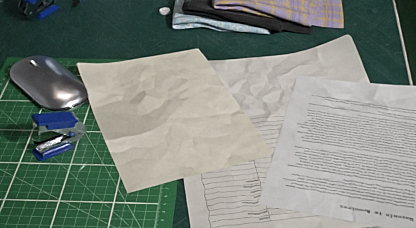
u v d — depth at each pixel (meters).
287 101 0.702
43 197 0.596
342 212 0.579
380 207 0.583
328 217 0.576
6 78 0.739
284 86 0.723
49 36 0.810
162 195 0.596
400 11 2.233
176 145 0.646
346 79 0.732
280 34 0.808
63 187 0.605
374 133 0.661
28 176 0.617
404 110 0.689
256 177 0.615
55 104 0.683
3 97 0.711
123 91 0.716
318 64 0.755
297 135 0.660
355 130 0.665
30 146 0.649
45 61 0.735
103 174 0.618
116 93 0.713
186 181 0.611
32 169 0.624
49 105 0.684
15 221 0.574
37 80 0.705
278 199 0.592
